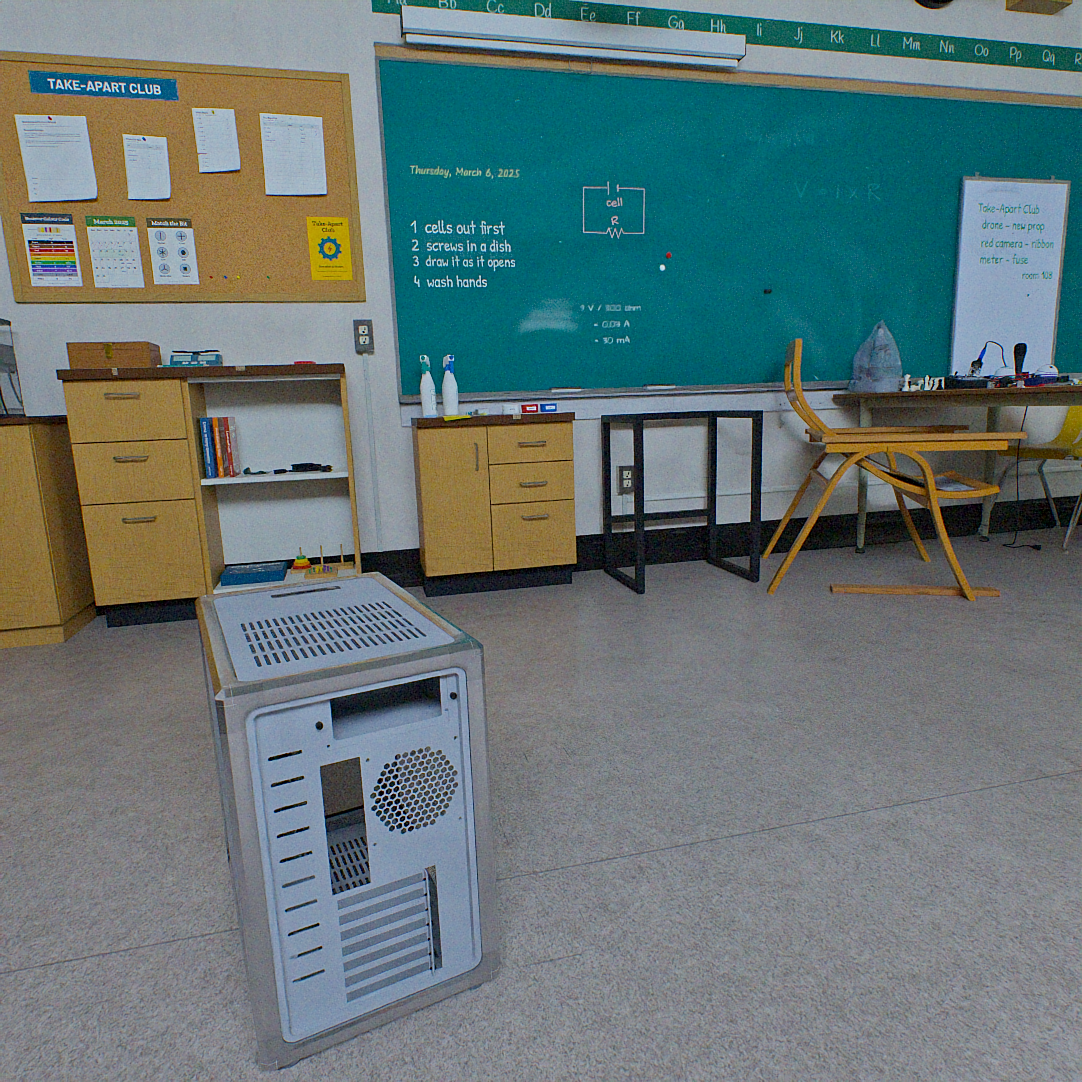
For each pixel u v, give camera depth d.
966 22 3.211
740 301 3.172
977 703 1.715
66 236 2.537
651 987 0.921
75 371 2.348
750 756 1.503
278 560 2.900
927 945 0.974
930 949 0.967
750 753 1.515
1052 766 1.419
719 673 1.961
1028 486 3.728
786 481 3.391
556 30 2.715
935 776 1.399
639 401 3.139
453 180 2.808
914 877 1.111
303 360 2.803
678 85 2.949
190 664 2.187
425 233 2.817
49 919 1.088
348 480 2.912
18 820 1.363
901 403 2.986
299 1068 0.825
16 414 2.474
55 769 1.558
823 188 3.173
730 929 1.016
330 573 2.739
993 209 3.372
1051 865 1.127
